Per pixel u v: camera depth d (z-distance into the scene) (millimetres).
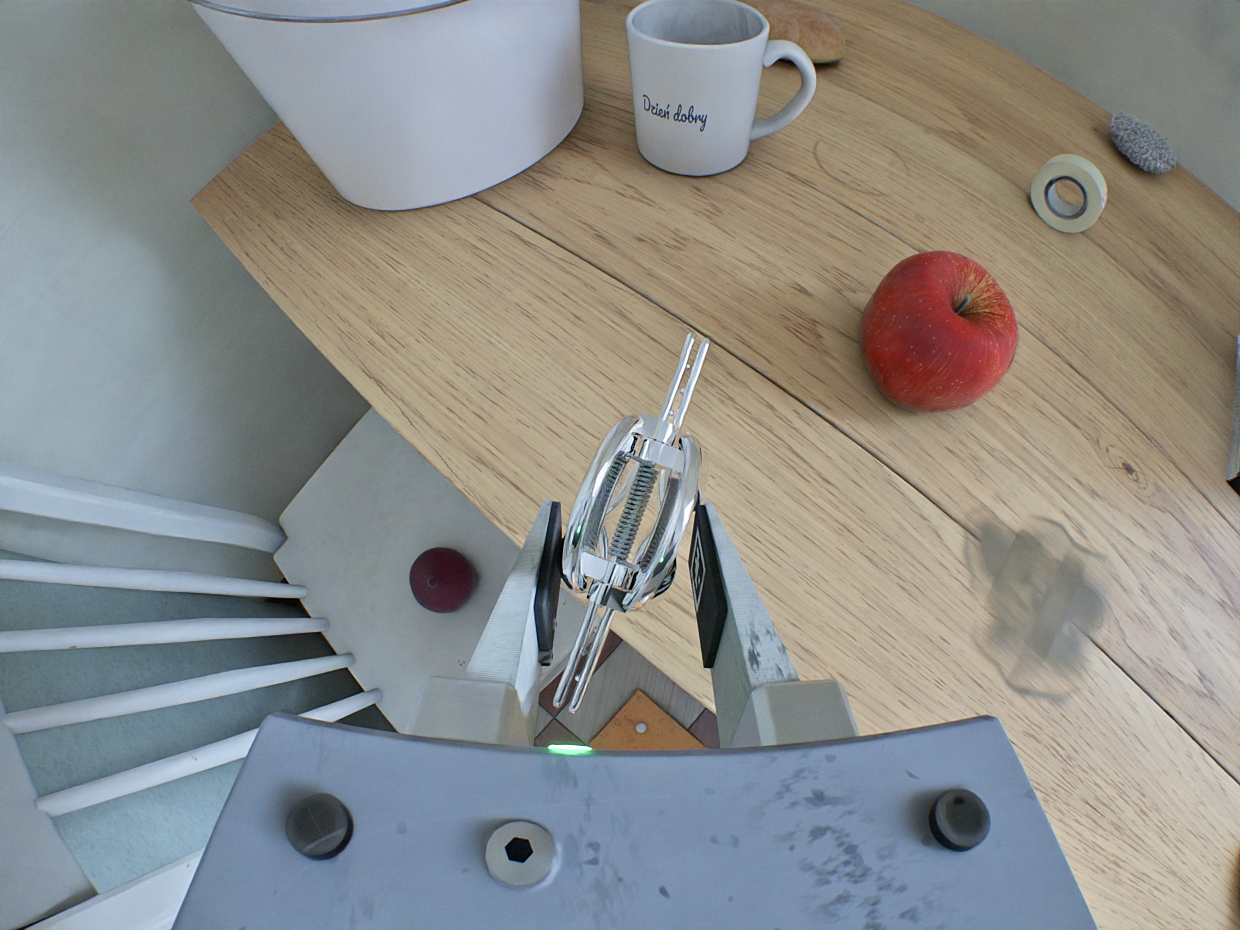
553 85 271
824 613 213
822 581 217
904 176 296
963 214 283
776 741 58
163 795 339
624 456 88
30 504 250
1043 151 308
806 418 242
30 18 173
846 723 59
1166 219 283
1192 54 241
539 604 87
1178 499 210
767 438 240
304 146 262
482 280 283
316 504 556
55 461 393
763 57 230
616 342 262
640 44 221
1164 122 307
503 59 227
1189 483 212
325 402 755
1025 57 374
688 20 250
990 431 234
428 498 549
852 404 243
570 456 244
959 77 344
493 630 78
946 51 361
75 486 289
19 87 195
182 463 571
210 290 477
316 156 267
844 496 229
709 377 253
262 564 832
